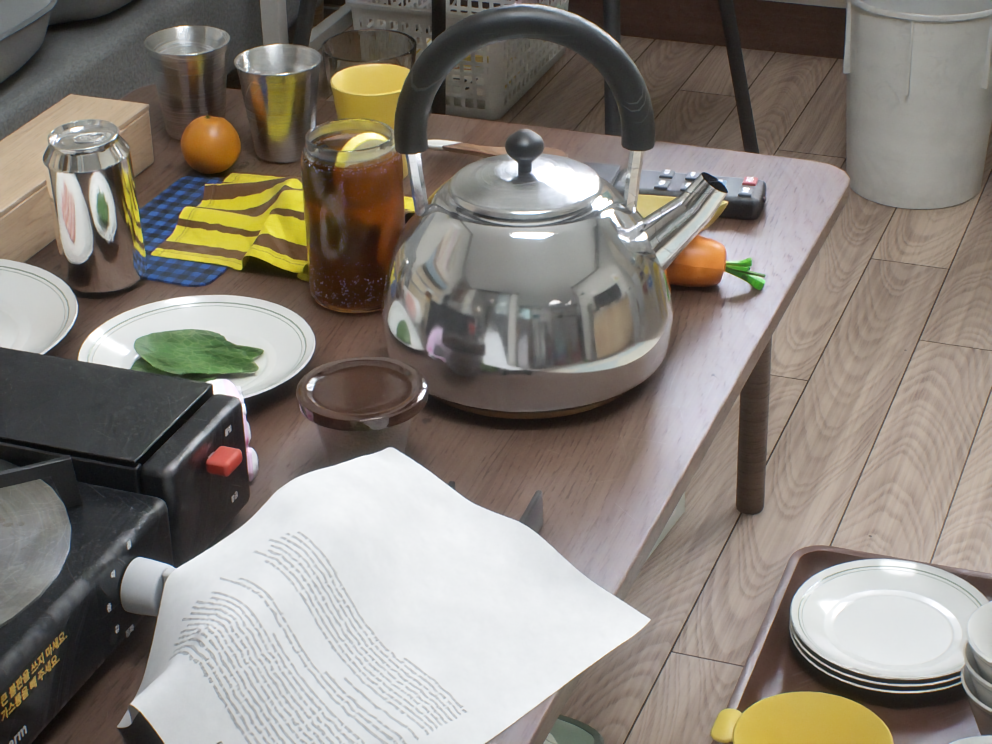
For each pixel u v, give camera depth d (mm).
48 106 2321
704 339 1554
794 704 1630
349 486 1262
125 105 1840
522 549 1277
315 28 2795
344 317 1597
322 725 1127
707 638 1784
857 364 2201
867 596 1793
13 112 2262
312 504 1224
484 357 1415
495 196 1430
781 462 2032
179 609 1172
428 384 1450
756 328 1568
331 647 1162
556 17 1394
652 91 2897
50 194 1600
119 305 1623
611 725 1684
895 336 2254
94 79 2404
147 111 1843
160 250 1701
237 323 1570
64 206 1593
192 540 1274
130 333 1554
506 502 1363
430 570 1240
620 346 1429
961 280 2368
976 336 2250
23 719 1118
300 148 1857
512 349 1410
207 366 1505
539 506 1322
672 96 2879
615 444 1424
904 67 2447
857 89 2513
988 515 1942
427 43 3006
